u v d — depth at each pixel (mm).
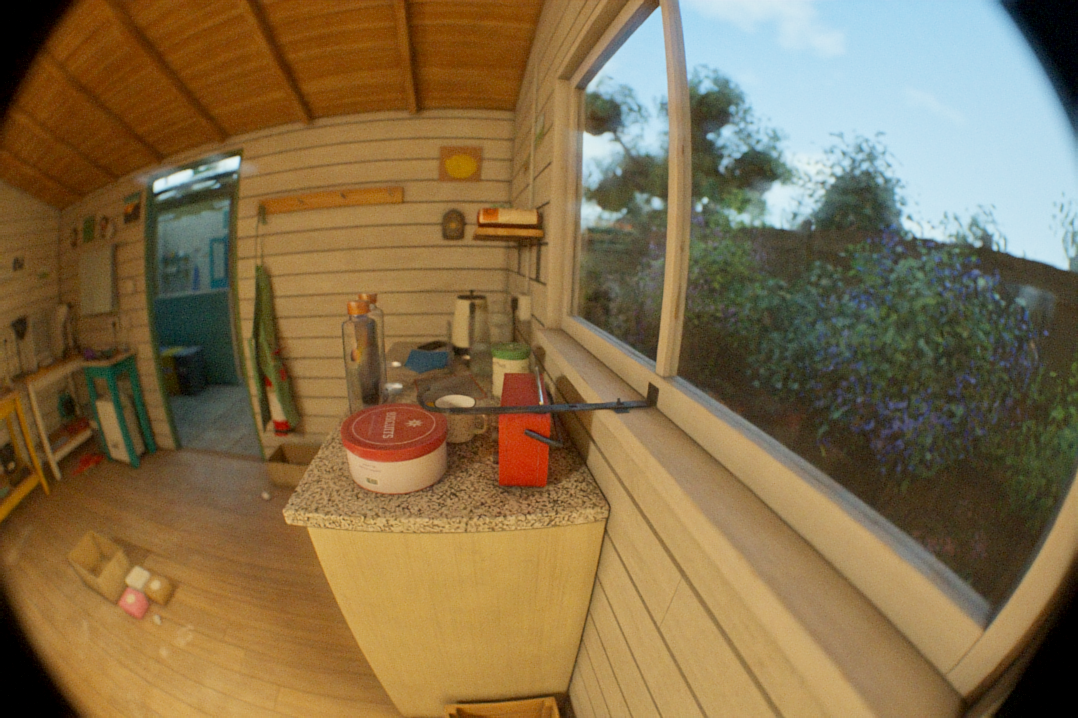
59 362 1076
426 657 633
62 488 849
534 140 1222
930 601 97
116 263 1402
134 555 865
